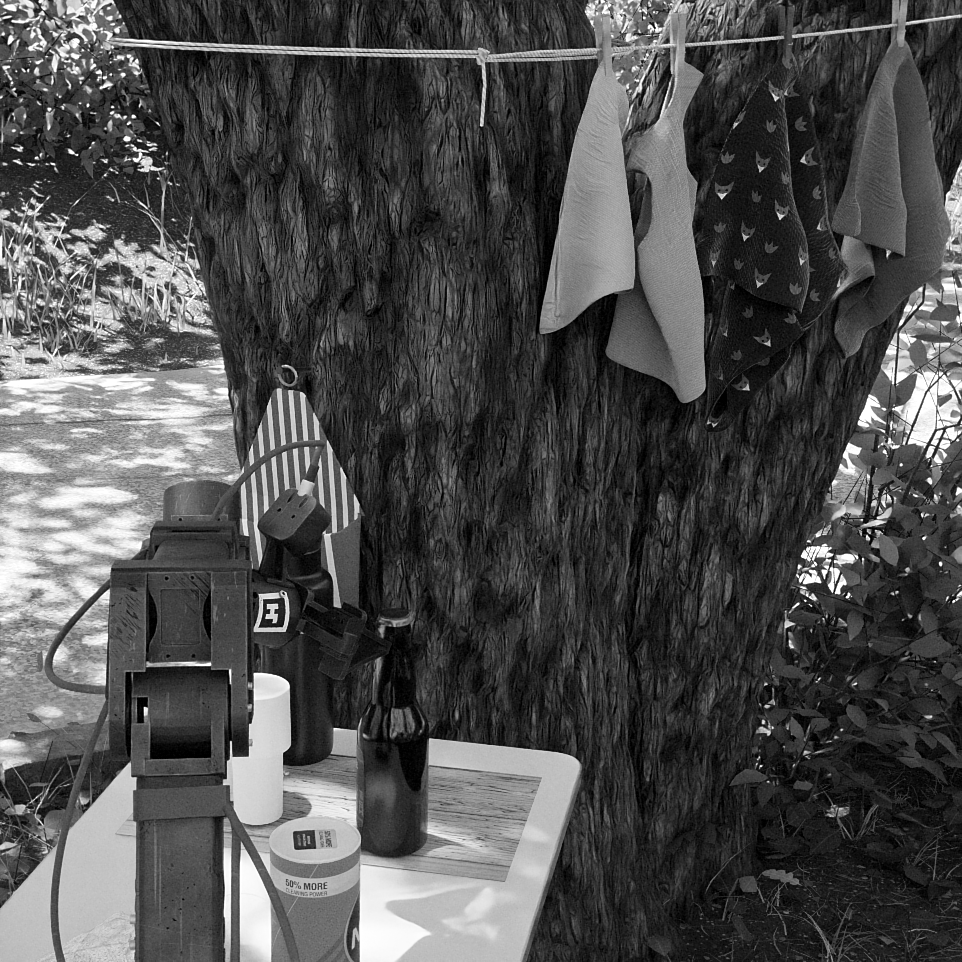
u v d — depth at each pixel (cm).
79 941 133.8
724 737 269.2
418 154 194.1
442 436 204.1
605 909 237.8
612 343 214.6
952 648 303.1
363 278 198.5
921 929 274.4
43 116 756.4
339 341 202.6
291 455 204.0
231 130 200.6
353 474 206.9
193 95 204.1
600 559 230.7
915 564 314.4
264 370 210.4
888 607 314.3
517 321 203.5
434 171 194.7
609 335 215.9
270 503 208.1
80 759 303.7
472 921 147.0
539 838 161.2
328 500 204.0
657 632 260.8
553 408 210.3
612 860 244.7
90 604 129.8
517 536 210.8
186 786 104.4
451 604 210.8
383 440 205.3
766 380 225.3
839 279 224.6
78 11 742.4
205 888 103.1
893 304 235.9
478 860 156.7
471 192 196.1
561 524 216.9
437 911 148.4
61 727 312.5
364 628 142.7
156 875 103.0
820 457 261.2
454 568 209.2
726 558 257.9
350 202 195.7
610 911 239.8
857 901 282.8
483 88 188.8
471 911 148.5
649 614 261.0
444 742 180.6
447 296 197.9
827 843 291.7
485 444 206.2
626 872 252.0
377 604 211.6
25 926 144.5
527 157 201.4
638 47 199.1
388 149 193.7
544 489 211.5
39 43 766.1
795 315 224.3
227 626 106.6
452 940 144.1
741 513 256.2
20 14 776.3
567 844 227.6
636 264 210.8
